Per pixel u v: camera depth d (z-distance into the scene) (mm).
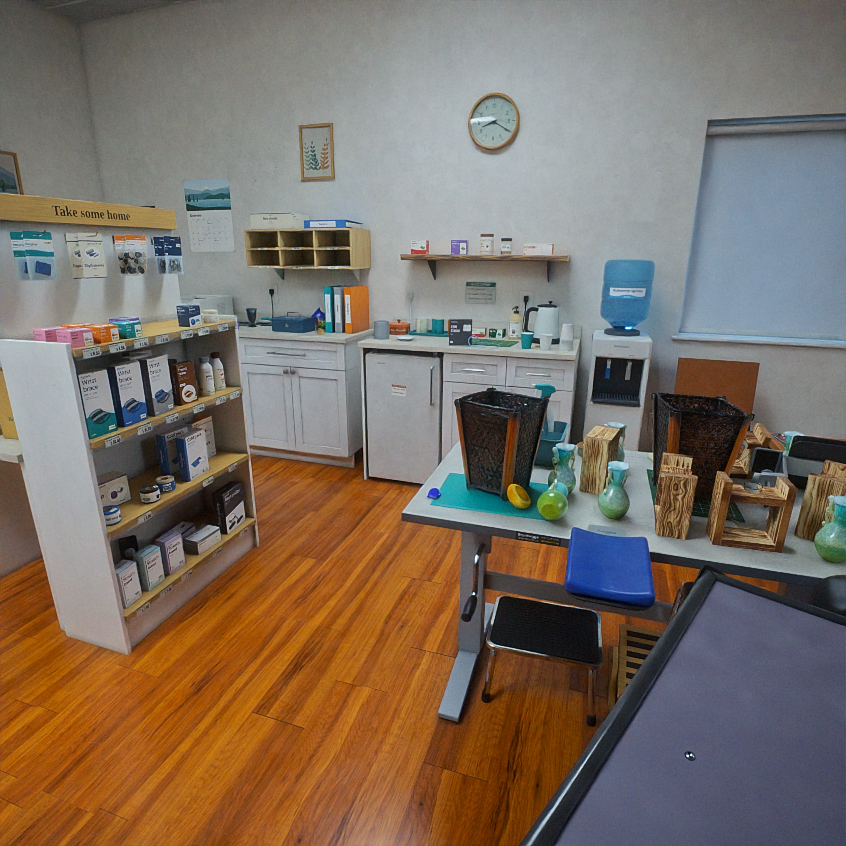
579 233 3119
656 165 2896
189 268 4052
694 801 340
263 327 3755
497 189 3193
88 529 1771
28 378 1655
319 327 3668
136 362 1843
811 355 2918
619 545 1172
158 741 1565
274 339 3446
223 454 2468
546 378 2855
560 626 1737
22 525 2422
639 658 1748
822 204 2776
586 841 317
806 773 357
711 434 1358
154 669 1843
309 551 2596
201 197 3841
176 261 2196
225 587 2308
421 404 3137
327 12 3206
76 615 1937
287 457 3773
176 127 3748
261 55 3410
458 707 1656
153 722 1630
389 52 3162
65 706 1682
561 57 2891
